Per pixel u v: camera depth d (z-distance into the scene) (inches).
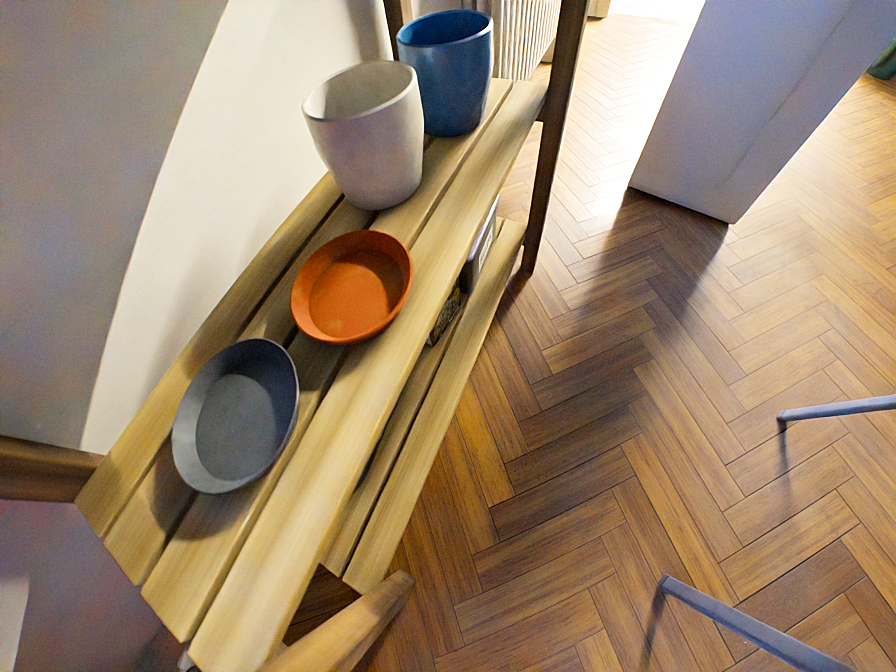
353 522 21.31
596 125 48.71
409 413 24.53
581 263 35.80
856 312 28.52
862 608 18.55
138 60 10.43
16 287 9.33
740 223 35.80
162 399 12.64
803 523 21.45
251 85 14.72
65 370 11.26
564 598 21.87
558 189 42.17
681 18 67.24
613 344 30.72
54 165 9.33
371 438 10.79
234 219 16.45
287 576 9.00
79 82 9.21
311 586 24.26
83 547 13.44
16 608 11.37
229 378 12.40
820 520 21.33
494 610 22.13
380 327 11.73
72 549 13.00
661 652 19.47
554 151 23.29
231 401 11.88
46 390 10.83
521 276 35.97
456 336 27.10
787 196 36.98
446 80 15.37
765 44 22.59
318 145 13.21
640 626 20.35
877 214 33.86
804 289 30.55
